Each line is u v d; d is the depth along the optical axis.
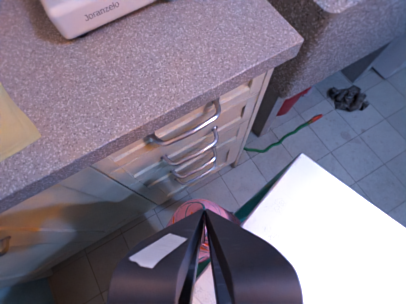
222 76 0.384
